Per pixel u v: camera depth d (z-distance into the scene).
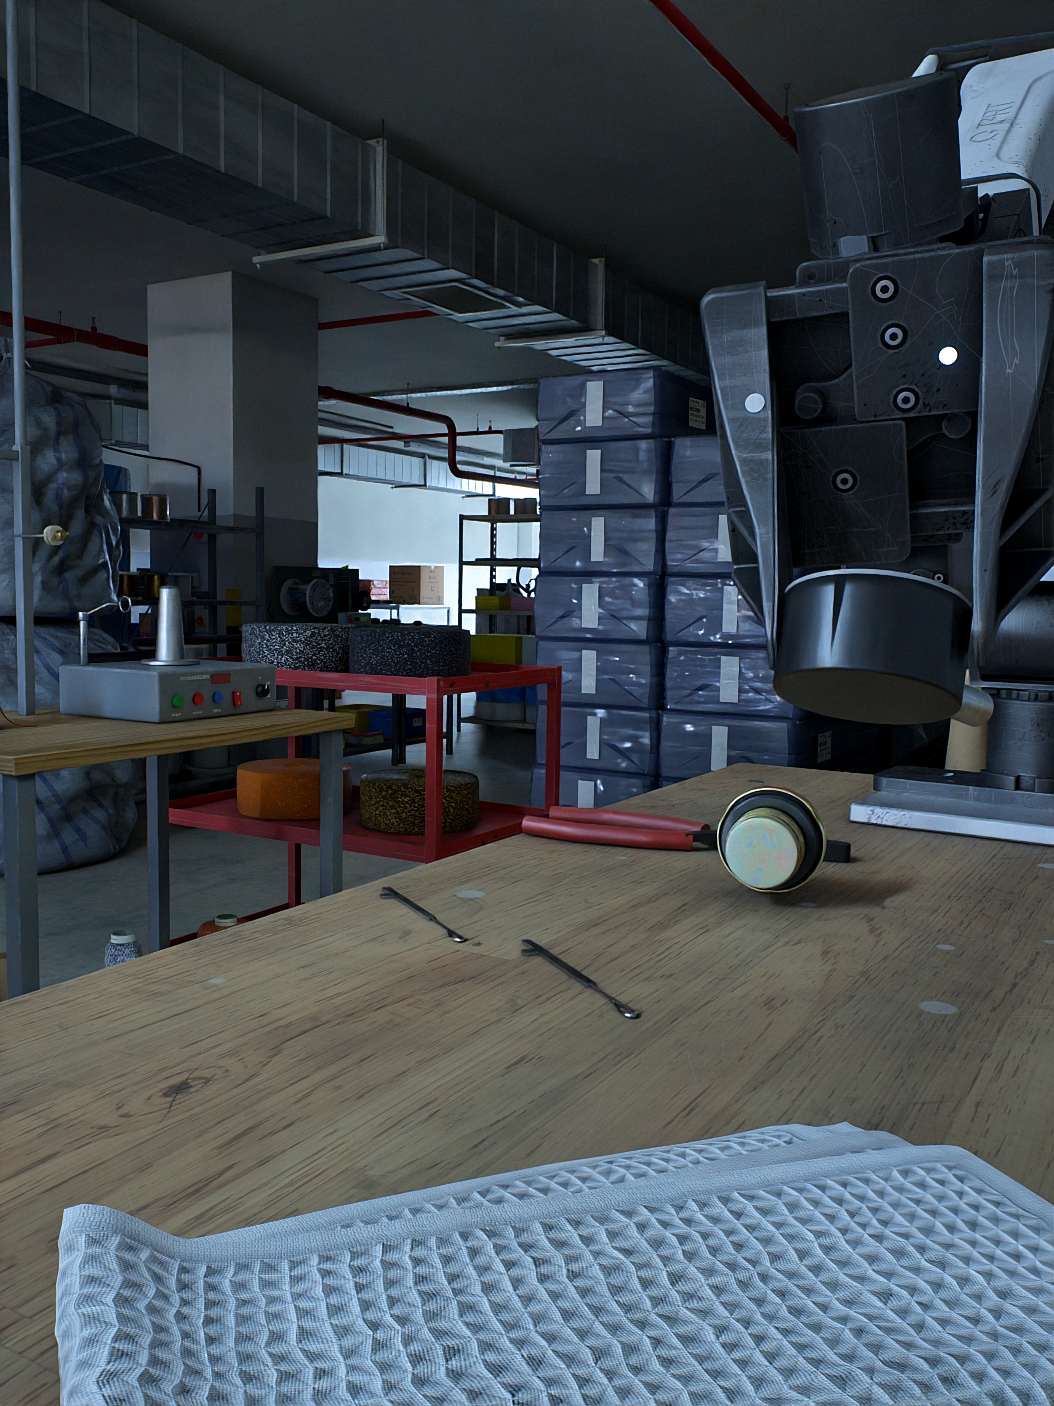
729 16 3.464
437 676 2.514
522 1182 0.273
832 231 0.445
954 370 0.381
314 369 6.979
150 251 6.021
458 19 3.510
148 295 6.690
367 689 2.400
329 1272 0.223
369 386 9.965
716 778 0.951
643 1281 0.222
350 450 13.524
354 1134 0.322
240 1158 0.308
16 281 1.964
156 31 3.443
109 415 10.641
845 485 0.409
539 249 5.343
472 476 10.587
